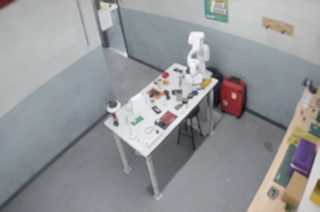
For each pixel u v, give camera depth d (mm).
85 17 3209
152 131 2562
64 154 3608
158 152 3424
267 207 1667
